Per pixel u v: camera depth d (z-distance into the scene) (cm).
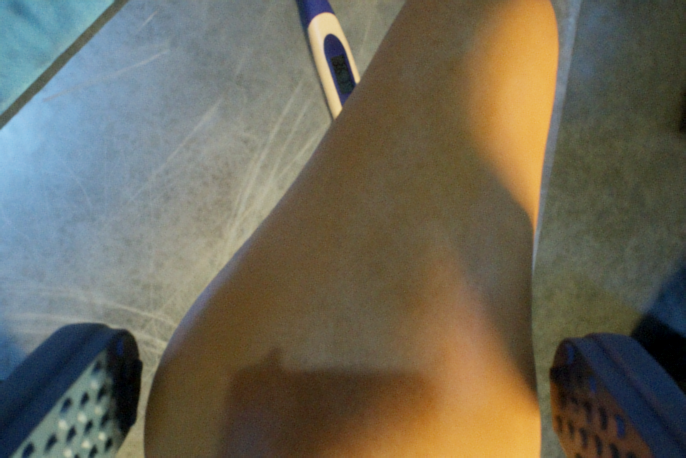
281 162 29.0
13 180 25.2
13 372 7.3
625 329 155.3
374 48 30.1
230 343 7.5
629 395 7.0
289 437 6.7
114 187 26.5
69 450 6.9
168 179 27.3
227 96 27.8
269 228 8.8
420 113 8.7
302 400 6.8
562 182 144.0
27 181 25.3
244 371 7.2
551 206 143.6
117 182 26.6
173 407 7.5
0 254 25.2
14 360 25.8
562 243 145.7
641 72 149.1
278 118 28.8
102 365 7.9
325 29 28.1
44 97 25.3
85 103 25.8
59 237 26.0
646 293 156.6
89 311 26.7
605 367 7.6
